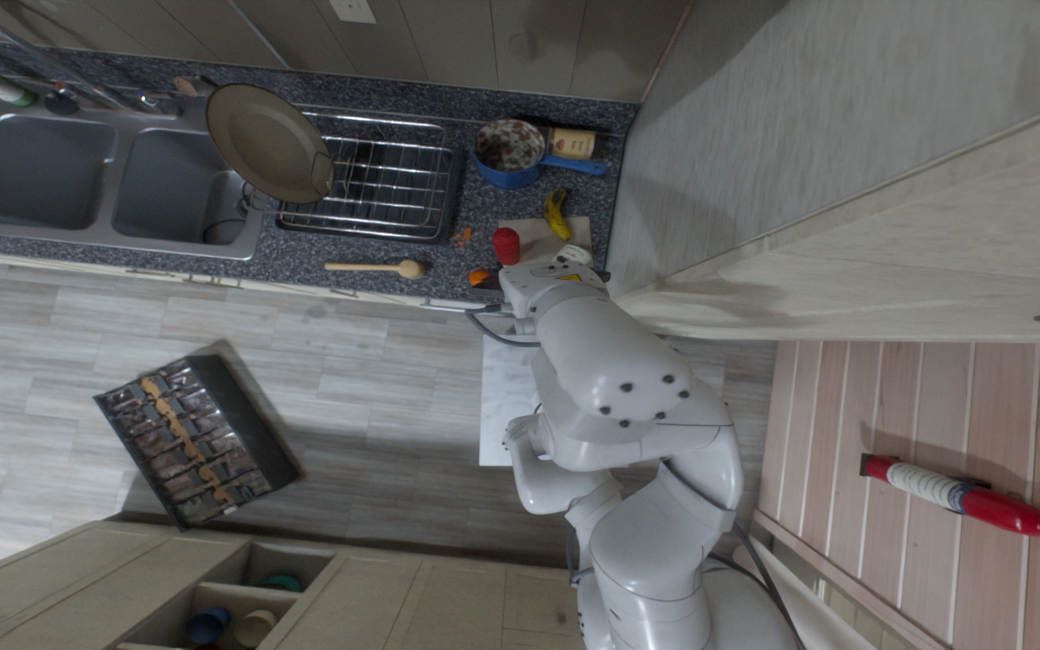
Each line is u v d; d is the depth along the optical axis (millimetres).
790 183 230
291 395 1660
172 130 809
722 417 217
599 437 188
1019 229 168
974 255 209
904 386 1093
